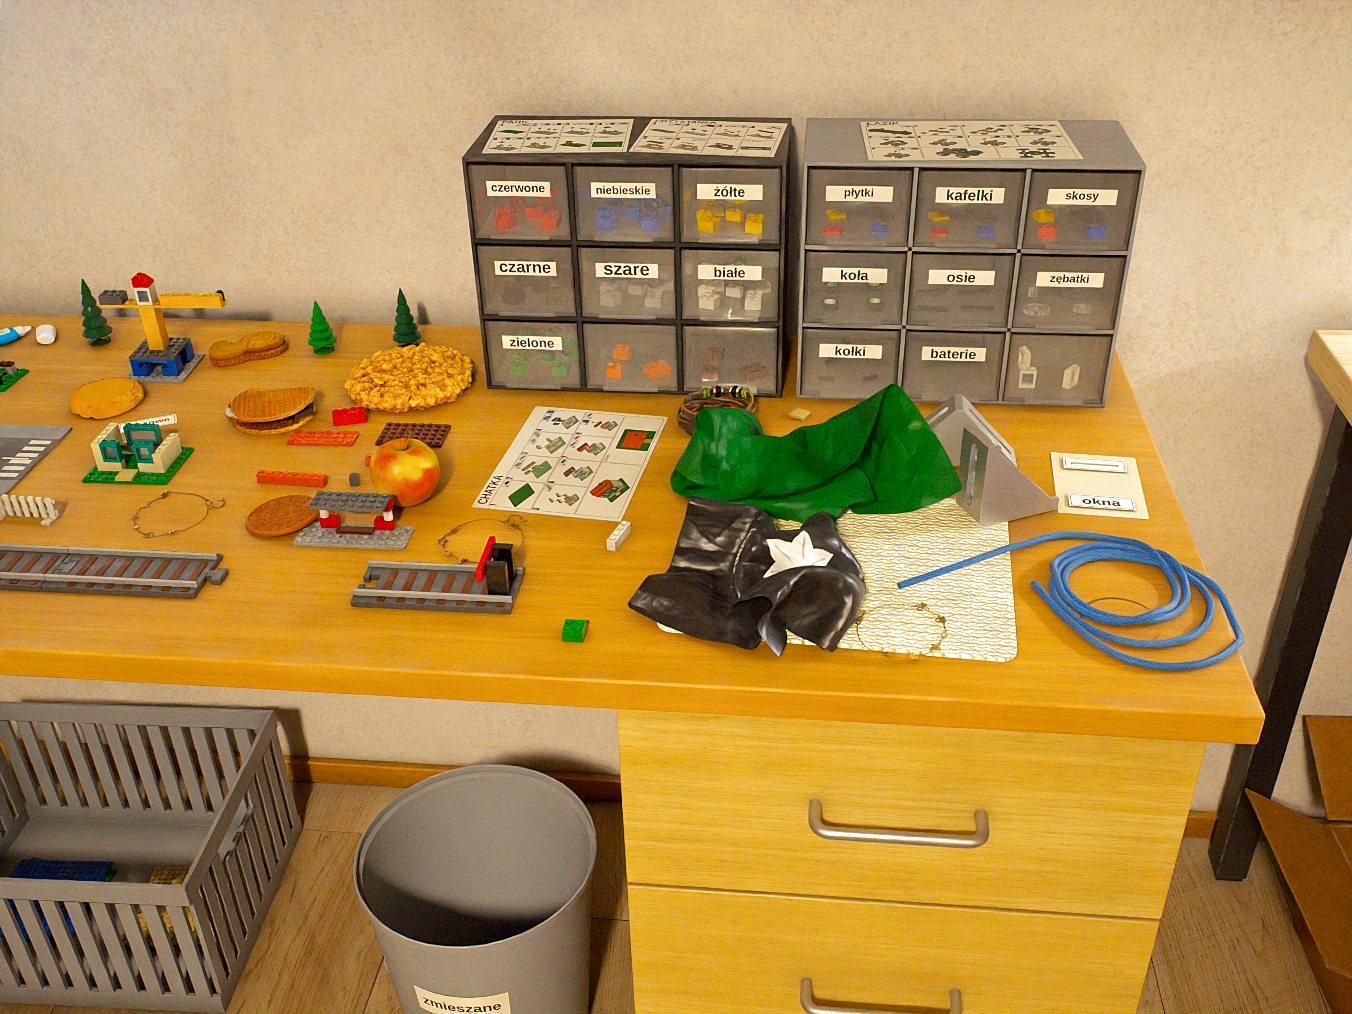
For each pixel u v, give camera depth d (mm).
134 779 1789
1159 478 1155
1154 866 1019
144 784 1790
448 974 1326
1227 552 1542
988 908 1068
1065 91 1281
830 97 1308
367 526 1111
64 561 1071
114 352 1424
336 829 1821
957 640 963
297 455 1224
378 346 1422
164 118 1395
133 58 1364
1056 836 1013
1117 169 1143
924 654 948
